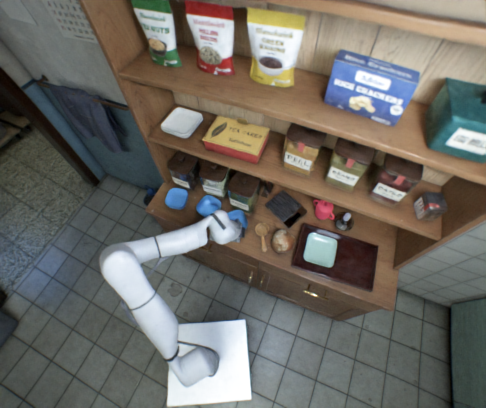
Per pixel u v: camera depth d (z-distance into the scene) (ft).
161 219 3.925
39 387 4.750
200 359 2.411
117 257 1.938
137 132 4.801
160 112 3.341
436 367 4.837
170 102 3.469
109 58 2.293
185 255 5.755
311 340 5.186
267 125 3.234
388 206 2.670
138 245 2.273
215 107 3.343
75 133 6.103
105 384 4.765
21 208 6.963
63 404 4.606
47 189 7.307
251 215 3.878
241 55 2.546
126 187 7.301
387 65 1.763
